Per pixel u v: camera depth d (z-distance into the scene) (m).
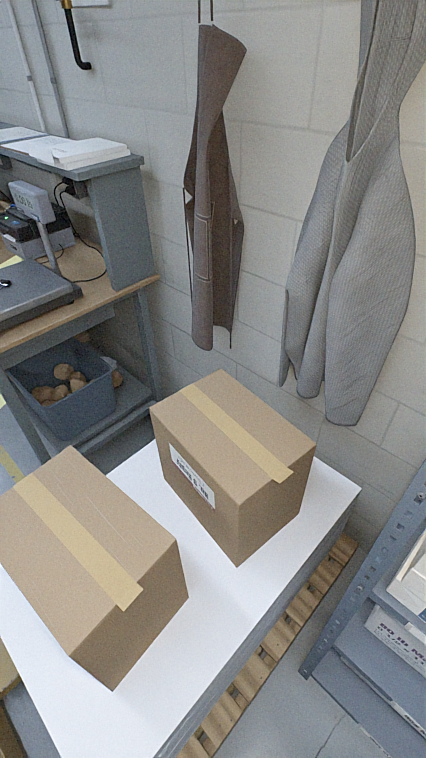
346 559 1.427
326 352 0.992
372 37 0.611
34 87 1.552
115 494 0.854
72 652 0.640
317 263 0.888
